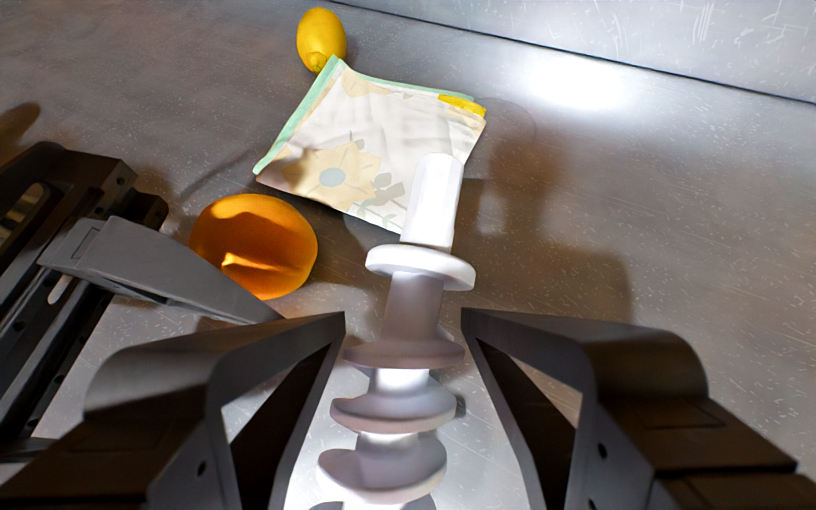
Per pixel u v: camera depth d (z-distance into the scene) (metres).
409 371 0.110
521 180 0.246
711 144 0.253
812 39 0.239
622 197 0.234
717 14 0.251
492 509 0.152
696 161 0.246
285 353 0.076
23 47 0.382
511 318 0.086
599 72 0.303
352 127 0.272
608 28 0.290
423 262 0.106
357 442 0.110
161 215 0.151
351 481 0.094
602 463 0.050
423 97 0.286
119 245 0.103
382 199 0.232
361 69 0.325
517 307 0.199
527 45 0.330
